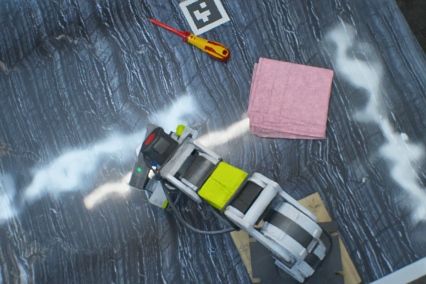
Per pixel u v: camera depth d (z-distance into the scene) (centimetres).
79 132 133.1
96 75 135.6
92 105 134.3
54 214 129.7
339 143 131.9
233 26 137.4
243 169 131.0
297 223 90.9
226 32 137.1
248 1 138.5
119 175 131.2
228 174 98.9
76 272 127.3
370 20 137.2
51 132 133.2
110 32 137.5
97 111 134.0
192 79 135.1
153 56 136.3
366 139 131.9
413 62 135.2
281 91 131.8
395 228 128.2
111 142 132.6
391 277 126.5
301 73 132.4
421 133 132.0
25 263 127.8
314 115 130.4
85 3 139.0
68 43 137.2
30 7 139.0
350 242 127.7
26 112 134.2
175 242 128.2
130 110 133.9
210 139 132.4
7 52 137.0
